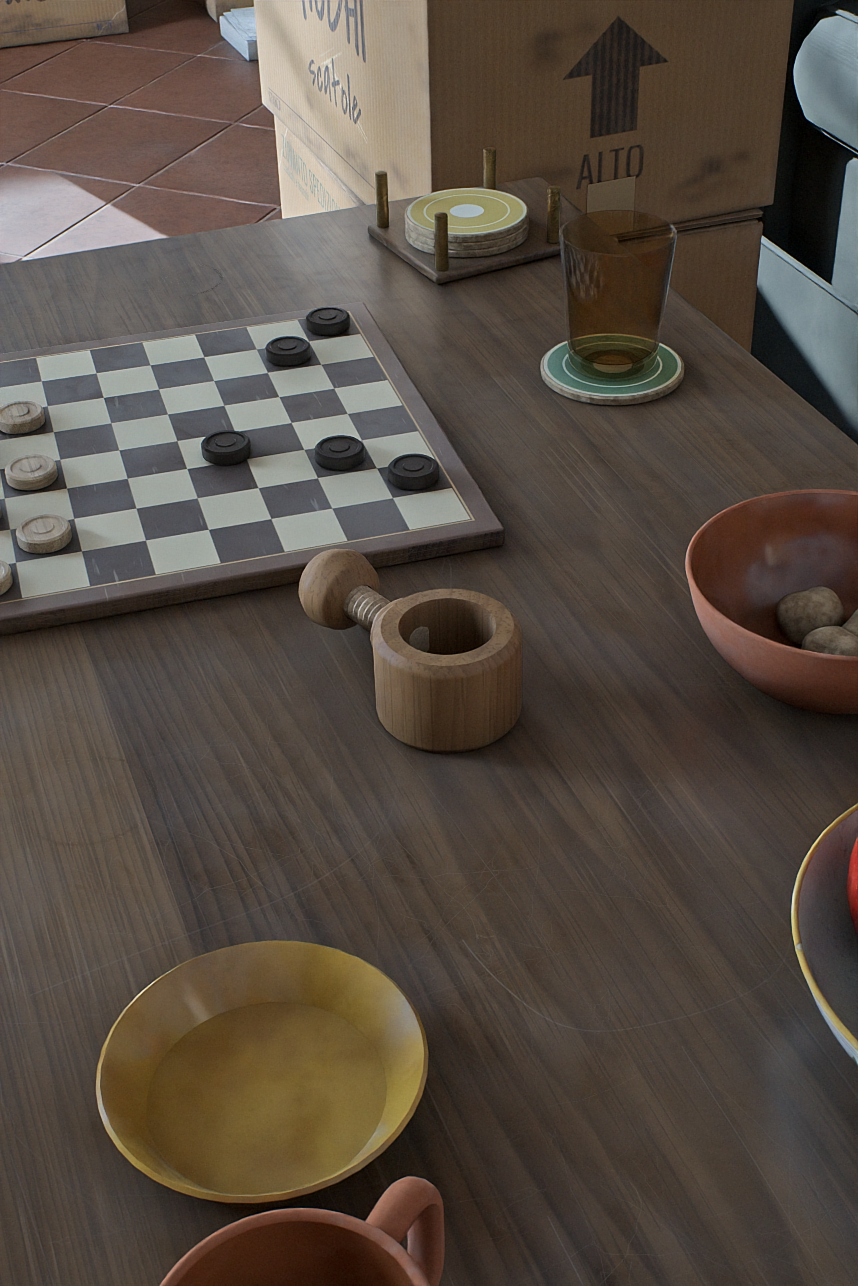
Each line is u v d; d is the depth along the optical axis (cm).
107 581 92.6
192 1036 67.4
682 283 162.0
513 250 128.2
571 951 71.2
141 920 73.3
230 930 72.7
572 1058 66.6
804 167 194.9
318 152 174.3
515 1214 61.0
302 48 171.1
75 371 113.0
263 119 289.6
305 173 182.9
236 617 91.6
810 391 196.4
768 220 200.2
